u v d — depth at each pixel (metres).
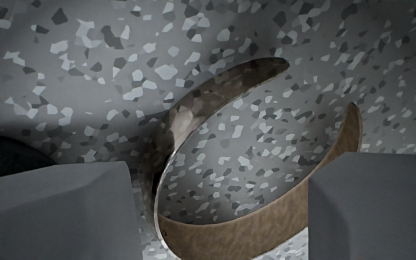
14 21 0.113
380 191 0.063
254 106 0.150
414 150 0.189
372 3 0.138
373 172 0.074
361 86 0.158
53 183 0.079
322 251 0.066
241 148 0.161
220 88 0.134
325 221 0.063
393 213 0.055
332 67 0.149
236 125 0.153
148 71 0.131
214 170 0.164
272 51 0.139
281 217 0.182
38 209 0.068
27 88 0.125
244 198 0.179
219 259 0.175
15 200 0.069
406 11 0.144
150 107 0.139
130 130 0.143
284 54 0.141
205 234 0.180
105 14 0.118
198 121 0.134
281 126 0.159
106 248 0.083
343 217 0.054
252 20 0.130
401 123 0.176
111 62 0.126
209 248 0.177
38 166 0.131
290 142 0.166
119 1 0.117
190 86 0.138
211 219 0.182
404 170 0.076
